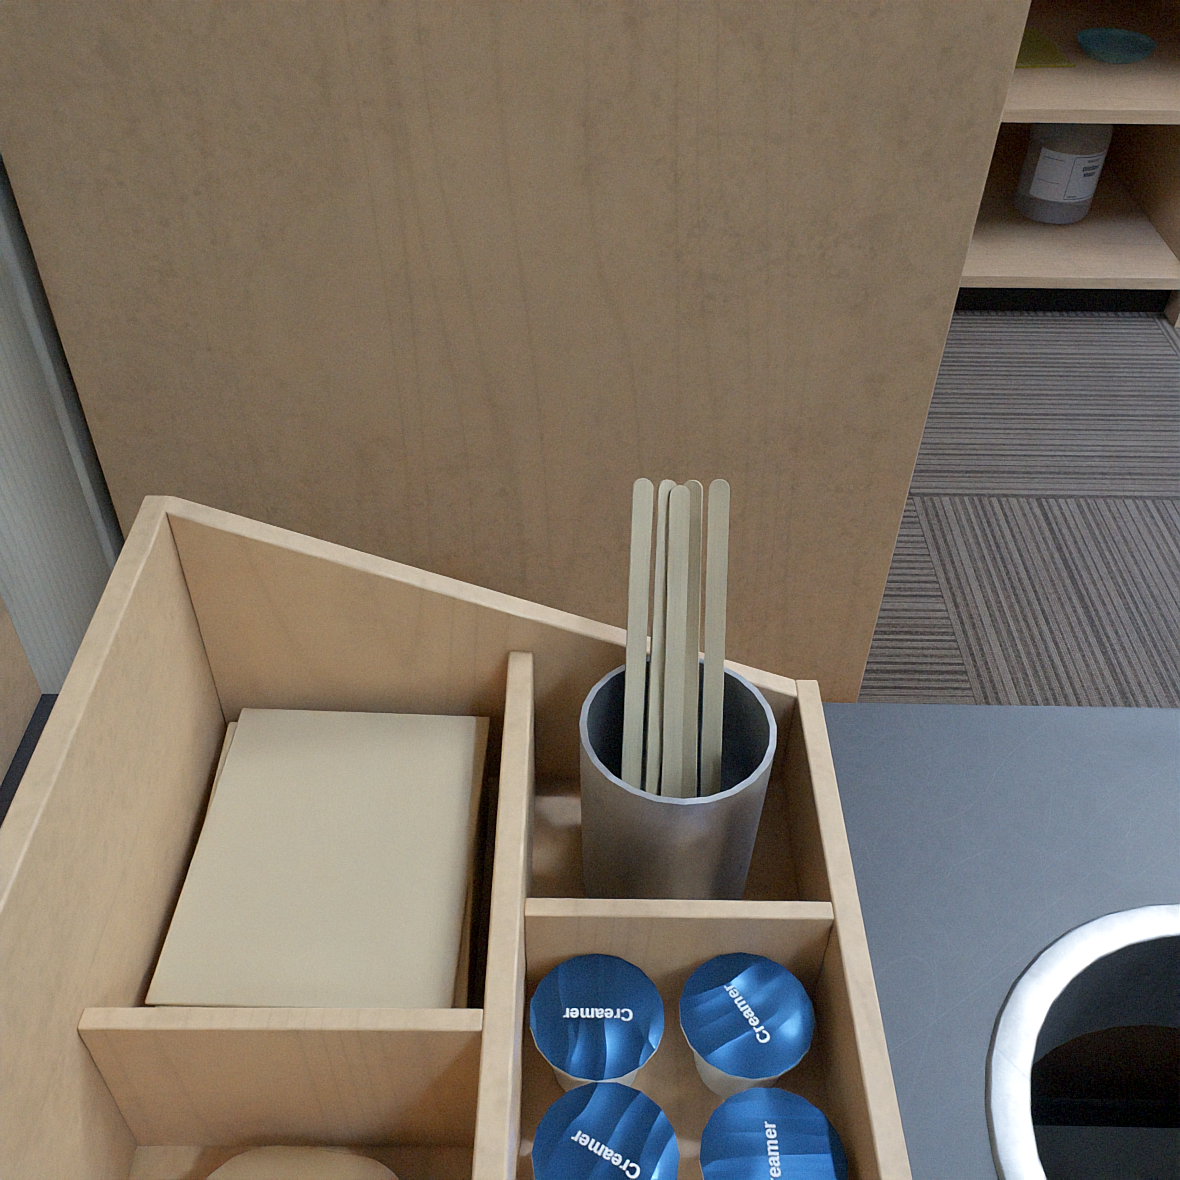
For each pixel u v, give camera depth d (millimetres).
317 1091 320
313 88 453
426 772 385
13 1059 265
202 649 392
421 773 384
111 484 578
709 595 365
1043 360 2366
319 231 491
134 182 477
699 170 474
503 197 481
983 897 418
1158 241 2506
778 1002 347
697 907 348
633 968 354
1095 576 1909
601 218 487
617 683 376
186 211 485
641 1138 319
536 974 367
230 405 547
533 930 351
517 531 597
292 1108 327
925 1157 354
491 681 404
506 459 567
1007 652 1783
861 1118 314
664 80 451
